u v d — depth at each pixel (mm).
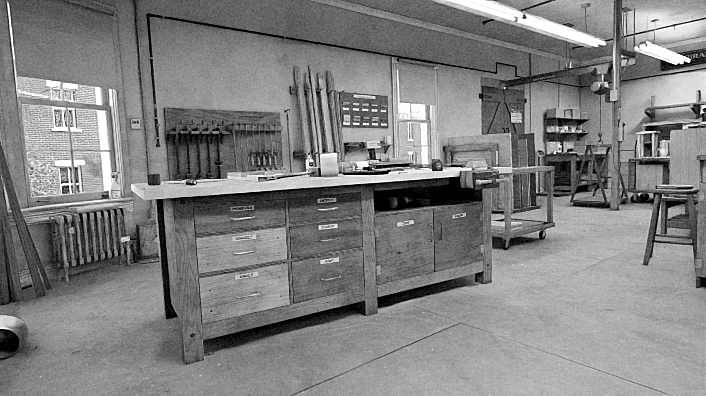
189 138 4726
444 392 1706
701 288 2828
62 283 3574
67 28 3799
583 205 7218
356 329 2370
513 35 8004
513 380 1776
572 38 6341
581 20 7243
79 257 3704
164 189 1863
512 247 4276
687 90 8942
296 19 5525
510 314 2503
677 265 3398
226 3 4938
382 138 6560
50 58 3674
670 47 9103
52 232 3625
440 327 2353
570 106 10386
